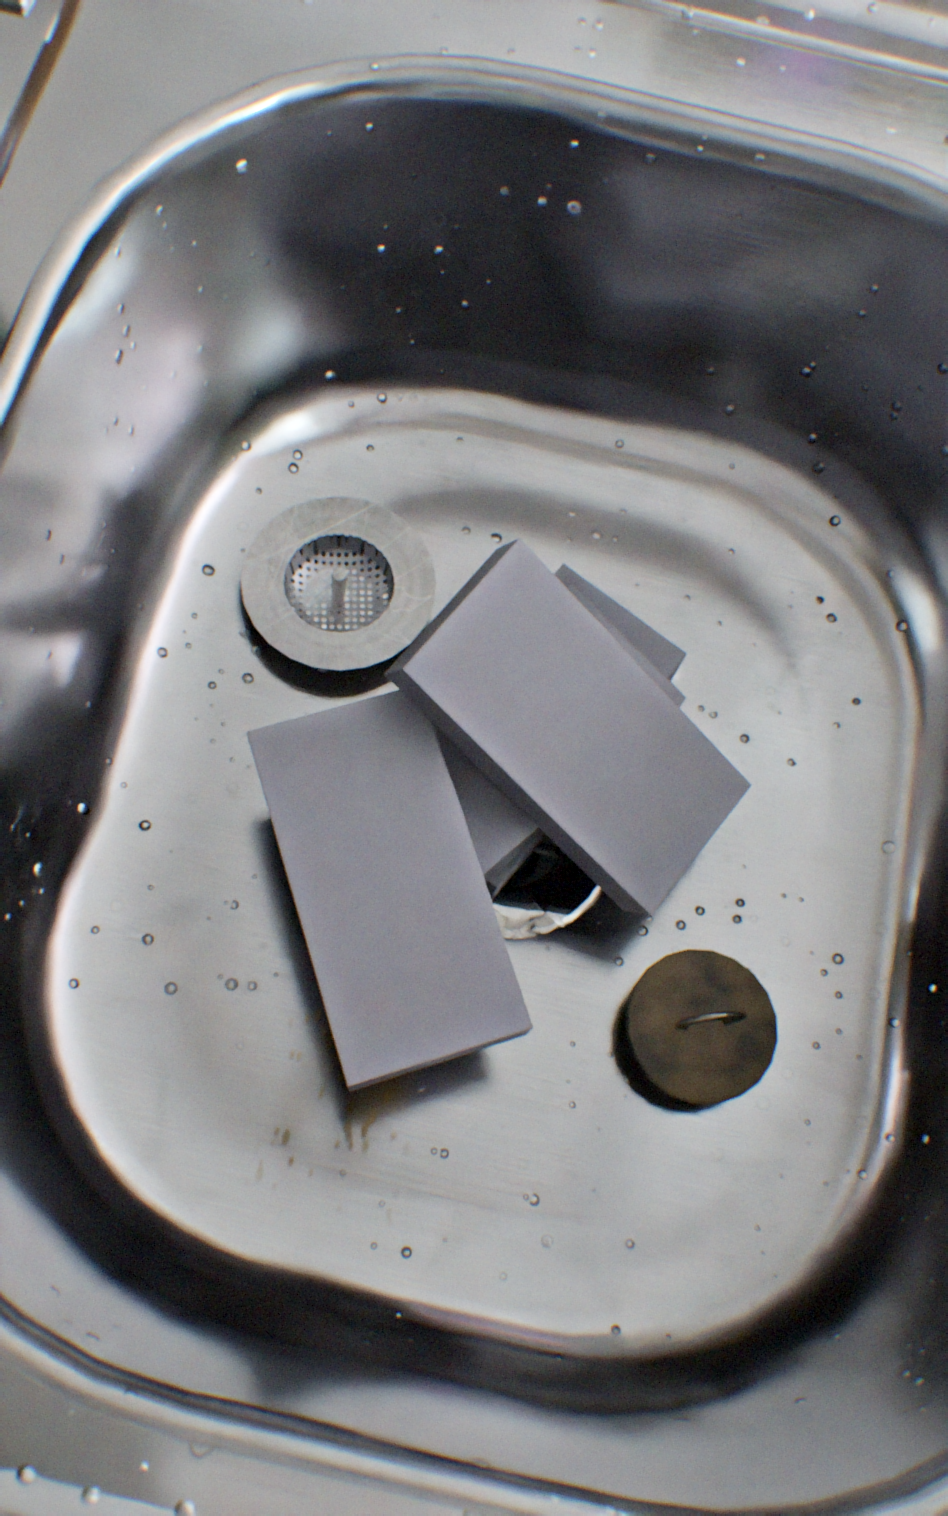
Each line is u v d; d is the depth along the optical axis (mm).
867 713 508
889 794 495
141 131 388
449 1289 423
